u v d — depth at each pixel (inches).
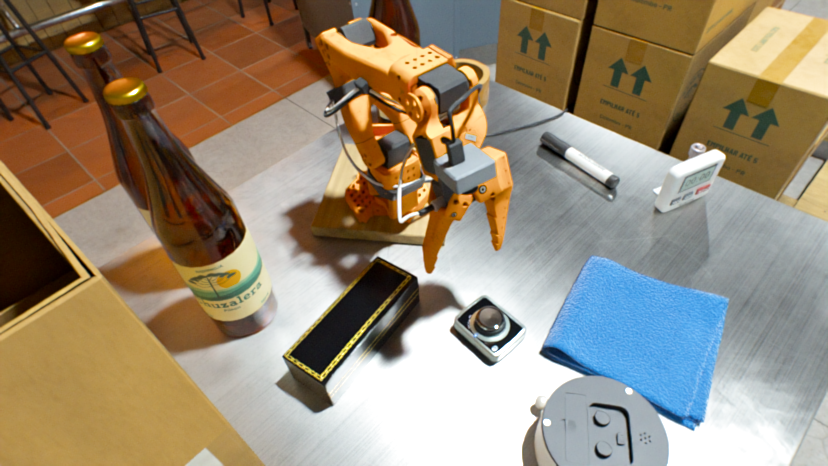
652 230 24.72
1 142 91.61
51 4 109.57
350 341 19.32
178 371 10.43
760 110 42.08
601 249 24.09
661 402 18.56
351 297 20.70
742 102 42.68
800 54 42.46
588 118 54.44
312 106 94.49
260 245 25.45
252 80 101.85
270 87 99.73
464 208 17.22
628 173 27.56
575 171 27.90
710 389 18.91
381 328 20.30
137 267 24.91
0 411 8.43
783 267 22.84
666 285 22.08
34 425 8.85
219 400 20.00
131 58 110.43
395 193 21.90
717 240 24.09
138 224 75.70
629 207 25.84
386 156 21.15
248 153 85.91
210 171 83.20
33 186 82.90
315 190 28.01
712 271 22.90
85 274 9.08
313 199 27.53
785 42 43.89
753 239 24.01
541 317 21.75
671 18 42.85
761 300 21.75
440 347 21.03
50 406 8.93
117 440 9.95
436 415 19.11
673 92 46.26
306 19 101.50
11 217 16.26
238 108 95.31
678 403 18.50
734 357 20.07
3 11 101.10
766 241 23.89
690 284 22.49
